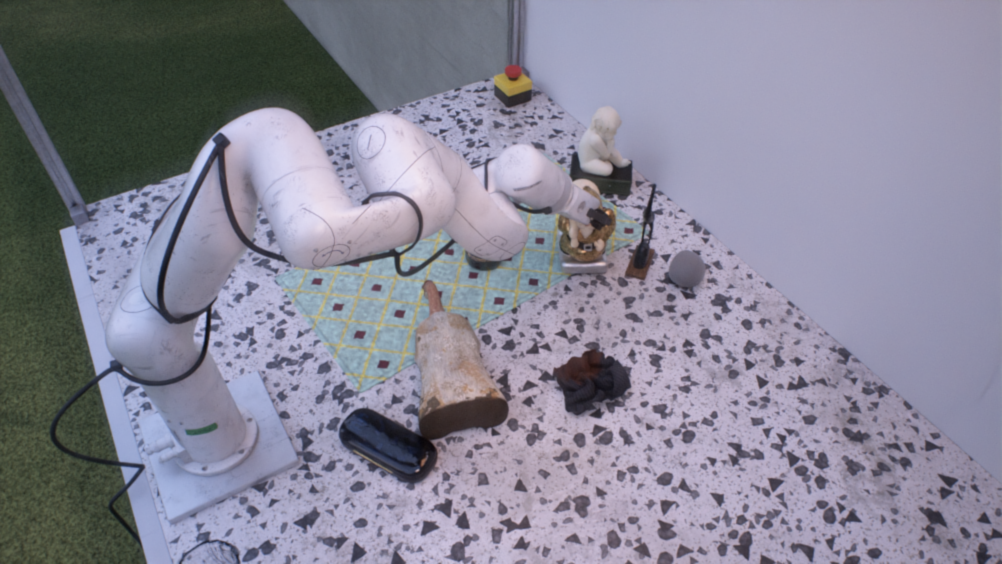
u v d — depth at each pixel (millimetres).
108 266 1333
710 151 1319
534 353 1202
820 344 1221
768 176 1217
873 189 1043
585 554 967
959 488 1036
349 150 1587
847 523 999
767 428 1105
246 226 741
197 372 904
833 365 1190
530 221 1424
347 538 978
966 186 916
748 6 1112
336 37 3418
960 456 1072
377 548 969
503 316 1258
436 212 754
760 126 1189
